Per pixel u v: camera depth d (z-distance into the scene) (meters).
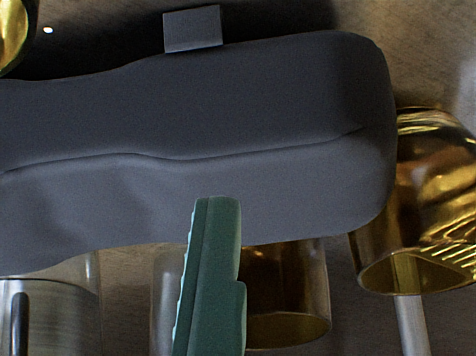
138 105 0.356
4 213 0.371
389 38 0.405
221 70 0.358
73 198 0.371
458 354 0.948
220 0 0.371
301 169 0.348
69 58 0.400
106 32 0.385
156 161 0.346
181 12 0.371
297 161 0.343
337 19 0.389
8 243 0.394
